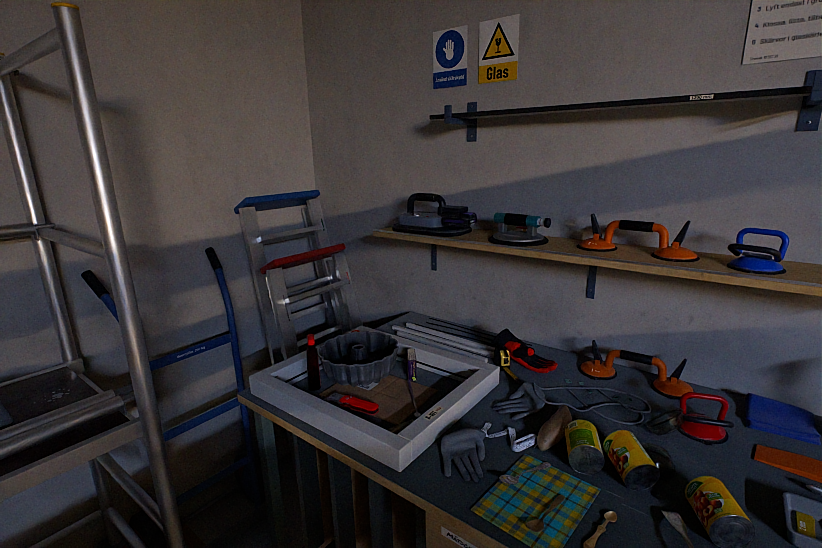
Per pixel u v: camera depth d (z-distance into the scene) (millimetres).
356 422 1119
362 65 1925
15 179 1378
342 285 2108
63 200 1480
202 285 1899
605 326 1527
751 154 1184
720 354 1333
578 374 1449
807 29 1064
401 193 1950
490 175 1667
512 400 1286
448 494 960
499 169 1639
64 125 1452
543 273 1624
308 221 2224
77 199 1509
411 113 1823
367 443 1076
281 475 2256
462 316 1895
